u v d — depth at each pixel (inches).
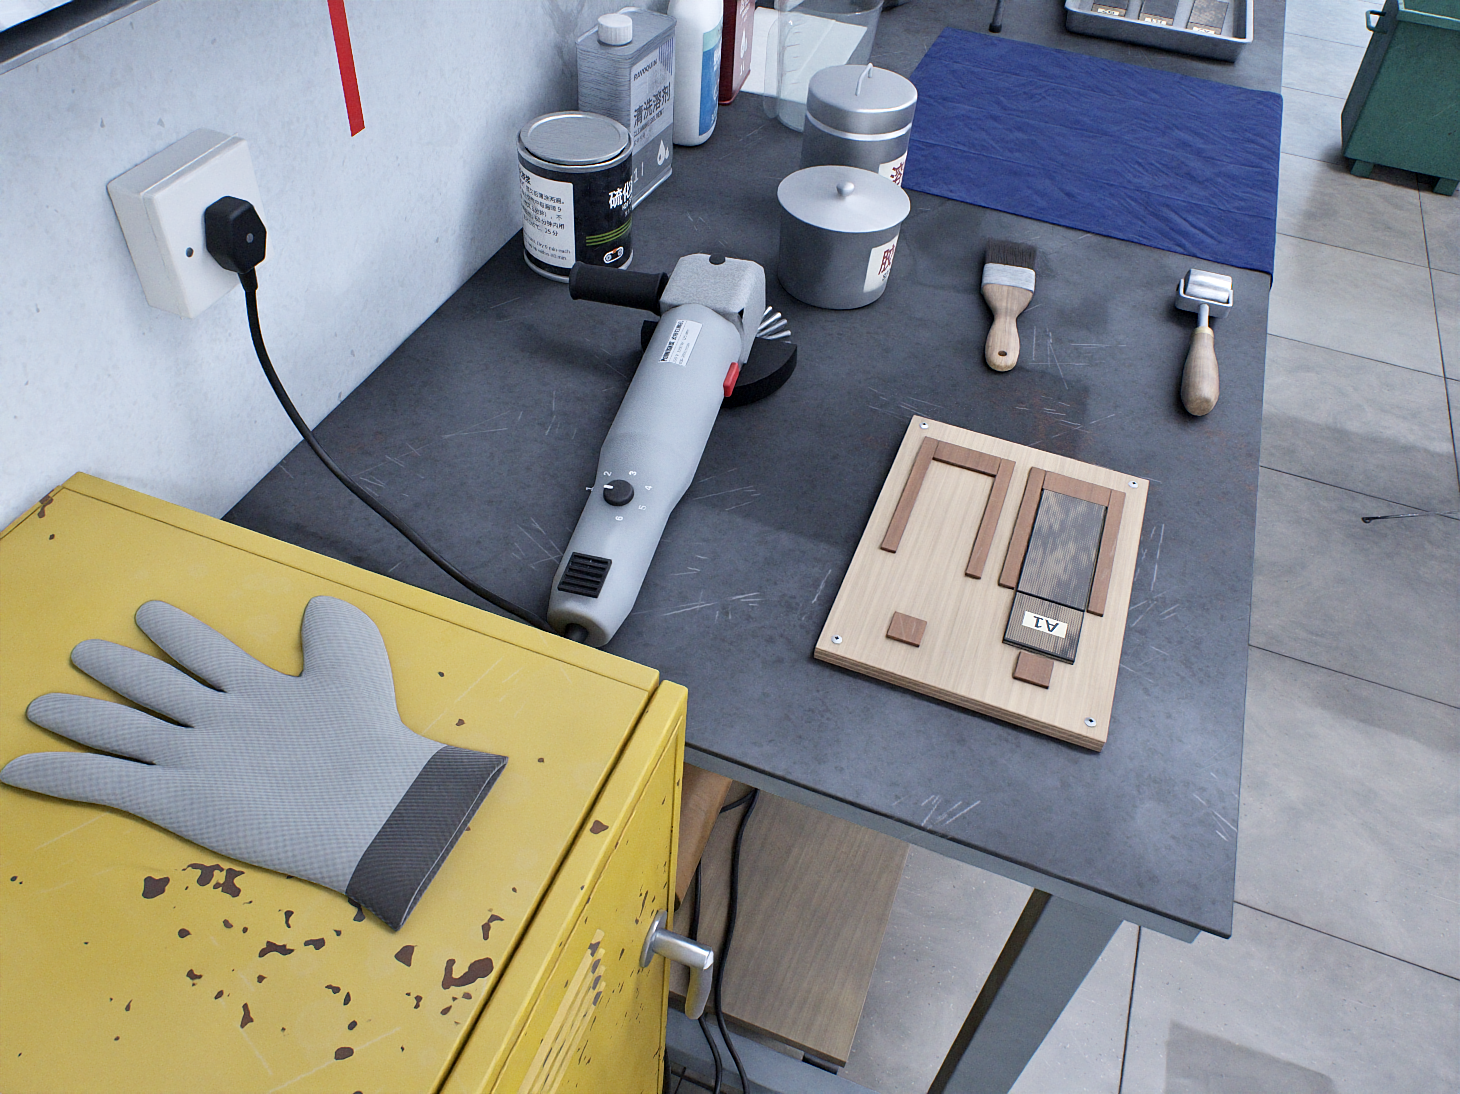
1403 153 121.20
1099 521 34.68
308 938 19.73
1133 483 36.23
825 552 33.91
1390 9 118.81
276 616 24.75
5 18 15.94
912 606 31.95
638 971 28.84
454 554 32.86
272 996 18.99
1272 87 61.01
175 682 22.83
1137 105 58.03
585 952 22.40
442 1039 18.68
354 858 20.36
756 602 32.31
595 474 35.68
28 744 22.09
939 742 29.30
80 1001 18.73
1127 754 29.42
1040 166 52.54
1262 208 50.78
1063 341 42.61
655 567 33.02
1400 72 116.07
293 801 21.11
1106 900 27.50
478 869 20.86
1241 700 30.94
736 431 37.62
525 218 42.46
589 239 42.00
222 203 27.62
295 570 25.73
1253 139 56.03
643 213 47.24
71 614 24.42
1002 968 35.05
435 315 41.15
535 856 21.12
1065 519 34.64
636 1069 33.55
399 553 32.74
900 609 31.84
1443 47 113.21
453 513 34.04
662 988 33.57
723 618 31.80
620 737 23.11
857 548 33.45
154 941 19.52
